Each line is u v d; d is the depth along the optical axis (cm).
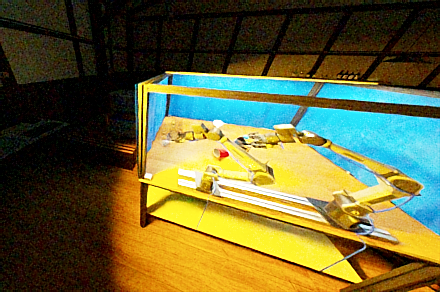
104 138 233.3
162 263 90.4
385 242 54.2
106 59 298.0
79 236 102.8
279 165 95.0
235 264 91.2
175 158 98.3
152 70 444.3
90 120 300.9
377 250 100.8
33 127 156.4
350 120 94.1
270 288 81.8
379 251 100.3
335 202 60.2
